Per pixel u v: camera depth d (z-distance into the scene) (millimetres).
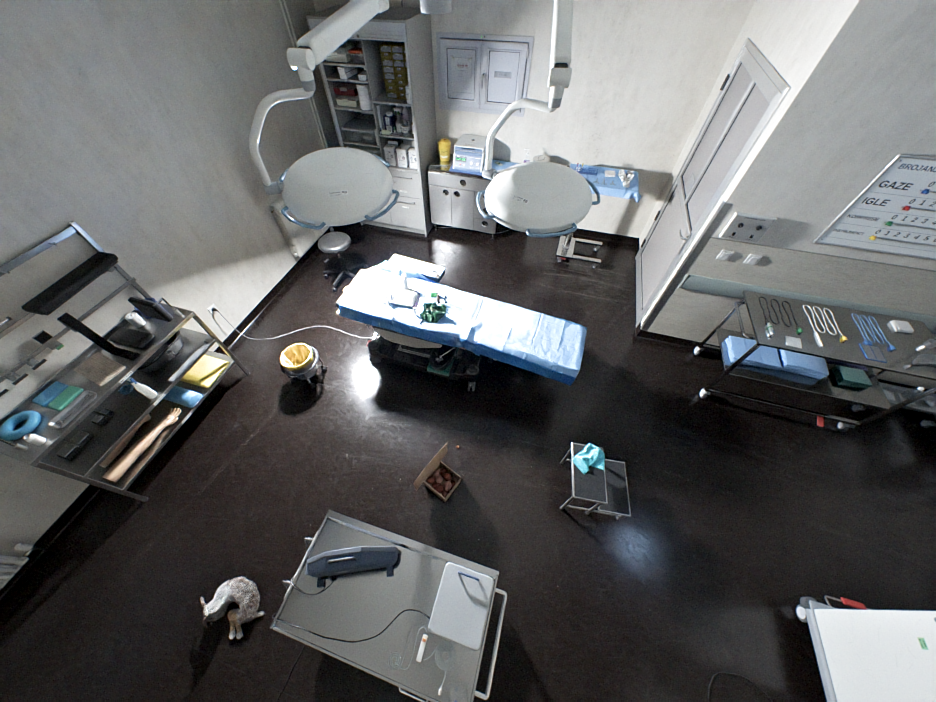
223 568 2396
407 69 3283
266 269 3855
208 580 2354
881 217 2196
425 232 4718
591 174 3671
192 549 2470
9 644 2162
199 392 2973
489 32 3369
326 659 2097
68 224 2194
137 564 2418
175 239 2842
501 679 2032
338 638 1619
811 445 2872
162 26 2419
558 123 3785
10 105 1859
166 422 2762
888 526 2495
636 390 3220
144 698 2005
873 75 1765
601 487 2307
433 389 3259
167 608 2263
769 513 2559
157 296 2813
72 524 2583
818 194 2217
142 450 2617
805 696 1970
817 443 2881
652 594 2270
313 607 1692
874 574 2319
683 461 2805
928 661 1516
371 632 1630
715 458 2817
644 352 3489
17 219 1981
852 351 2411
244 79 3086
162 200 2681
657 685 2006
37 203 2042
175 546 2483
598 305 3906
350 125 4029
